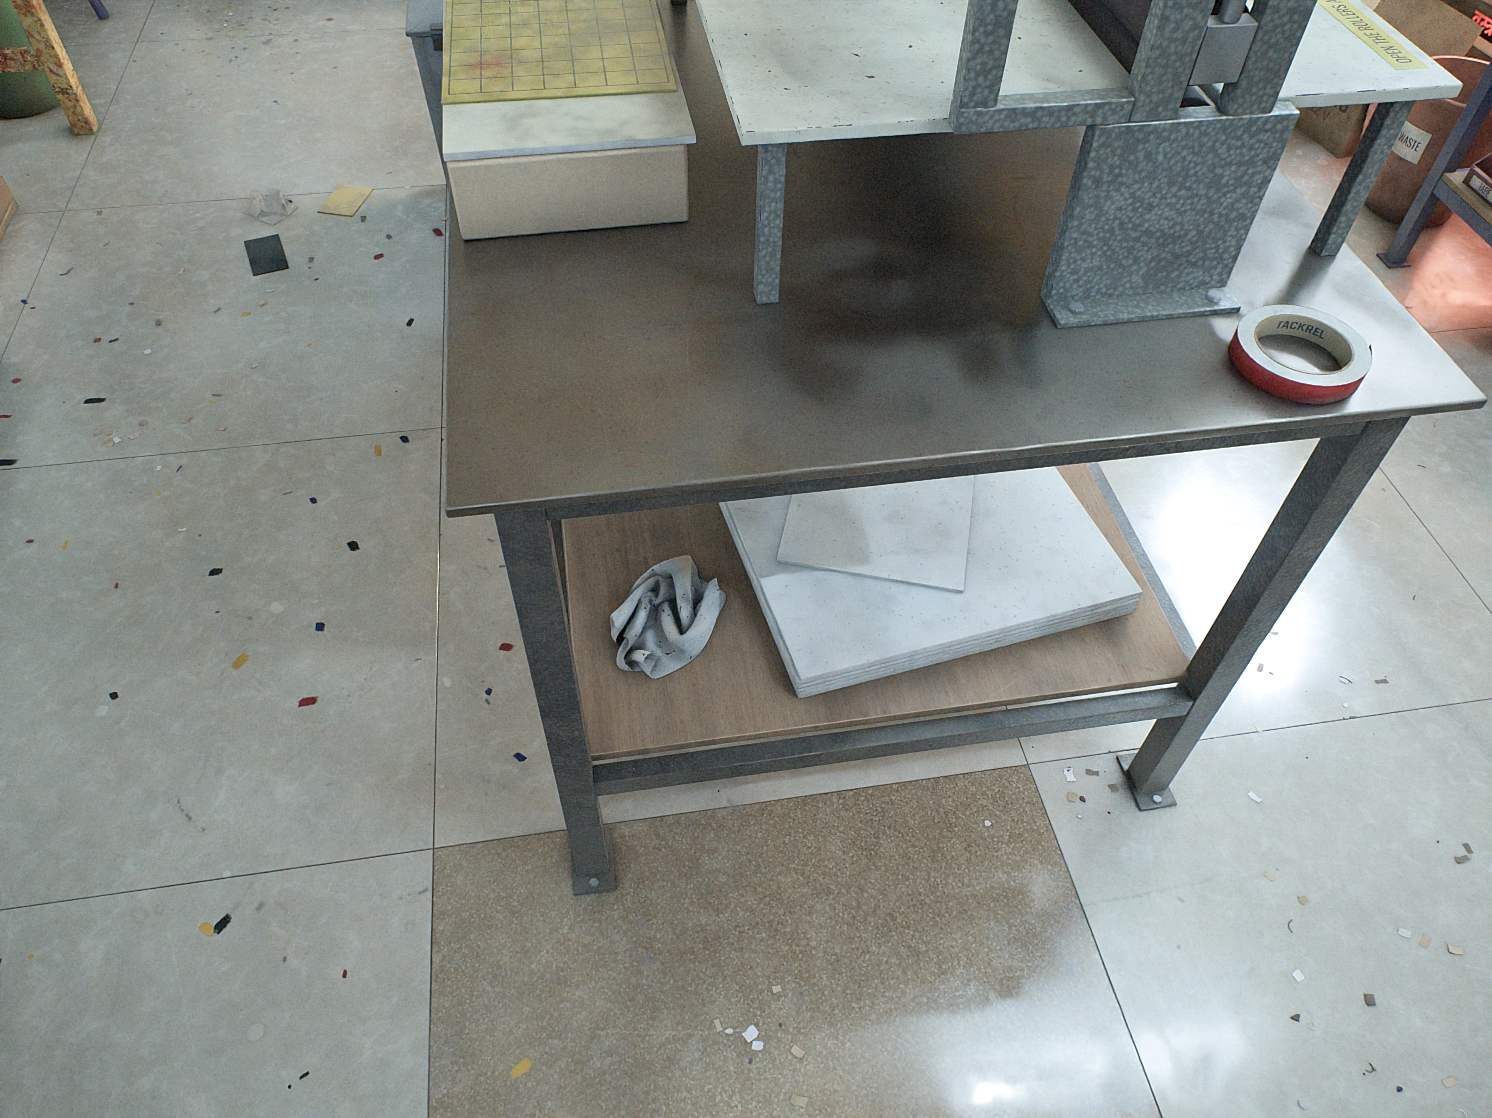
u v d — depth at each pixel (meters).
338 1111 1.186
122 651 1.575
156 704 1.518
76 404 1.915
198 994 1.264
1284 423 0.874
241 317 2.082
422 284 2.161
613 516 1.433
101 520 1.739
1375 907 1.360
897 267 0.998
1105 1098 1.210
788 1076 1.218
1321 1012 1.275
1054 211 1.063
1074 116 0.823
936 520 1.378
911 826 1.419
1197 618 1.652
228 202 2.338
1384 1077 1.230
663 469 0.822
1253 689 1.569
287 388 1.953
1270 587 1.113
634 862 1.380
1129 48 0.914
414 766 1.463
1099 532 1.376
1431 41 2.496
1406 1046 1.252
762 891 1.358
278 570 1.679
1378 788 1.469
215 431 1.877
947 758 1.486
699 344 0.920
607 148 0.972
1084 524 1.385
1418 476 1.861
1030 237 1.033
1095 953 1.315
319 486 1.796
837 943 1.317
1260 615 1.151
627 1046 1.236
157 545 1.707
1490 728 1.534
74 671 1.551
